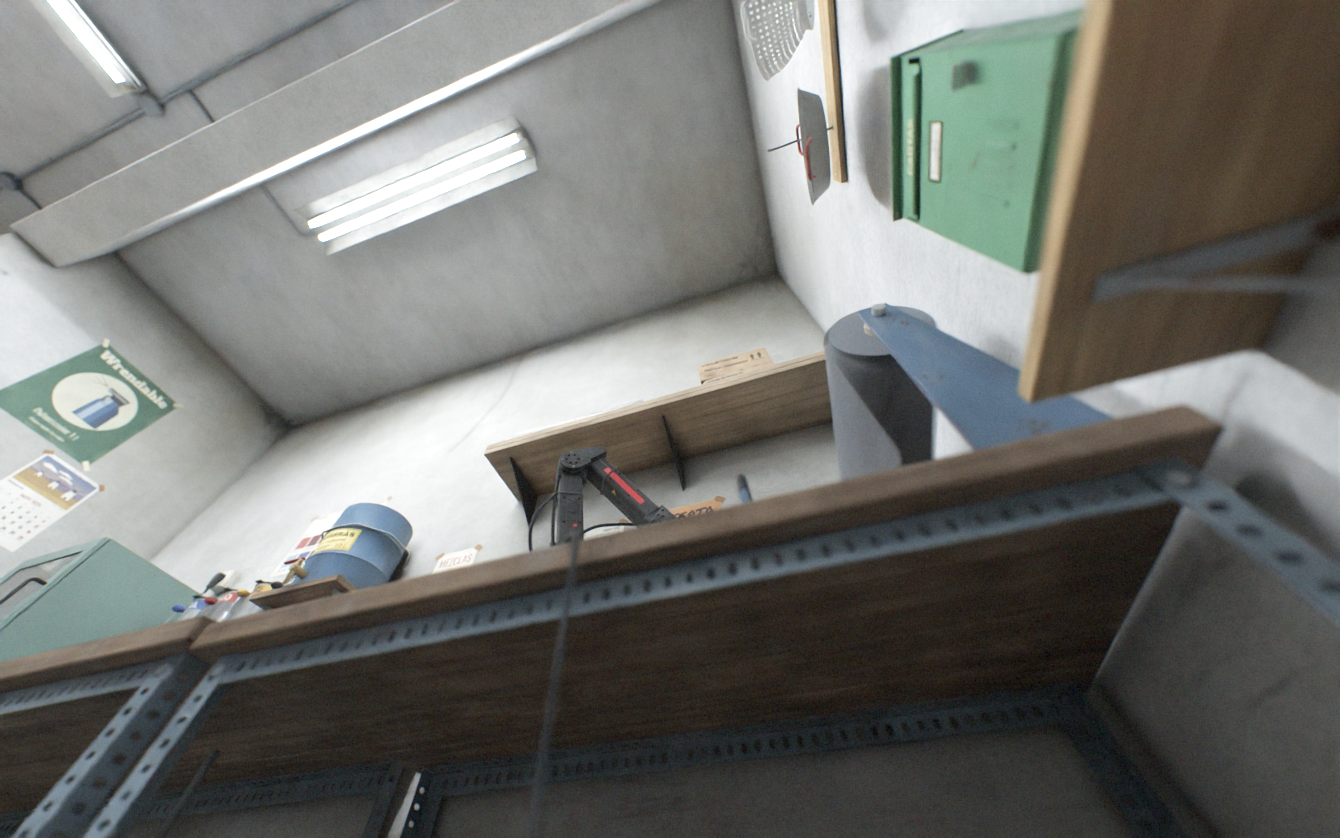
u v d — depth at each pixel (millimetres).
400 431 2392
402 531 1472
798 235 1771
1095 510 408
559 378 2262
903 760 720
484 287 2469
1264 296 349
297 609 620
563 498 912
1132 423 430
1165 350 376
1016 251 502
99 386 2161
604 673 672
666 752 821
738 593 549
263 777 1005
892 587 542
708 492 1316
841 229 1281
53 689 712
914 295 958
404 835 831
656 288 2472
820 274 1618
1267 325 363
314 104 1750
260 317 2572
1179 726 576
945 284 828
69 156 2099
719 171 2136
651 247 2343
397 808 913
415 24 1611
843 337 806
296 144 1829
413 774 956
